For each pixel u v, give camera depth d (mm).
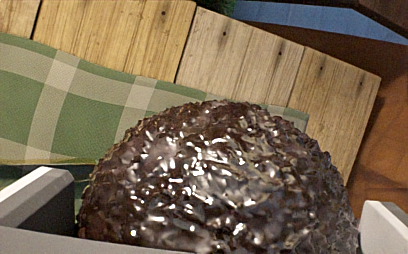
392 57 686
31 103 433
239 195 88
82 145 469
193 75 508
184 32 489
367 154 679
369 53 729
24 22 411
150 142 98
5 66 411
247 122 99
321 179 95
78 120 460
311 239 88
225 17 507
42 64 428
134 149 100
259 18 1182
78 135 464
